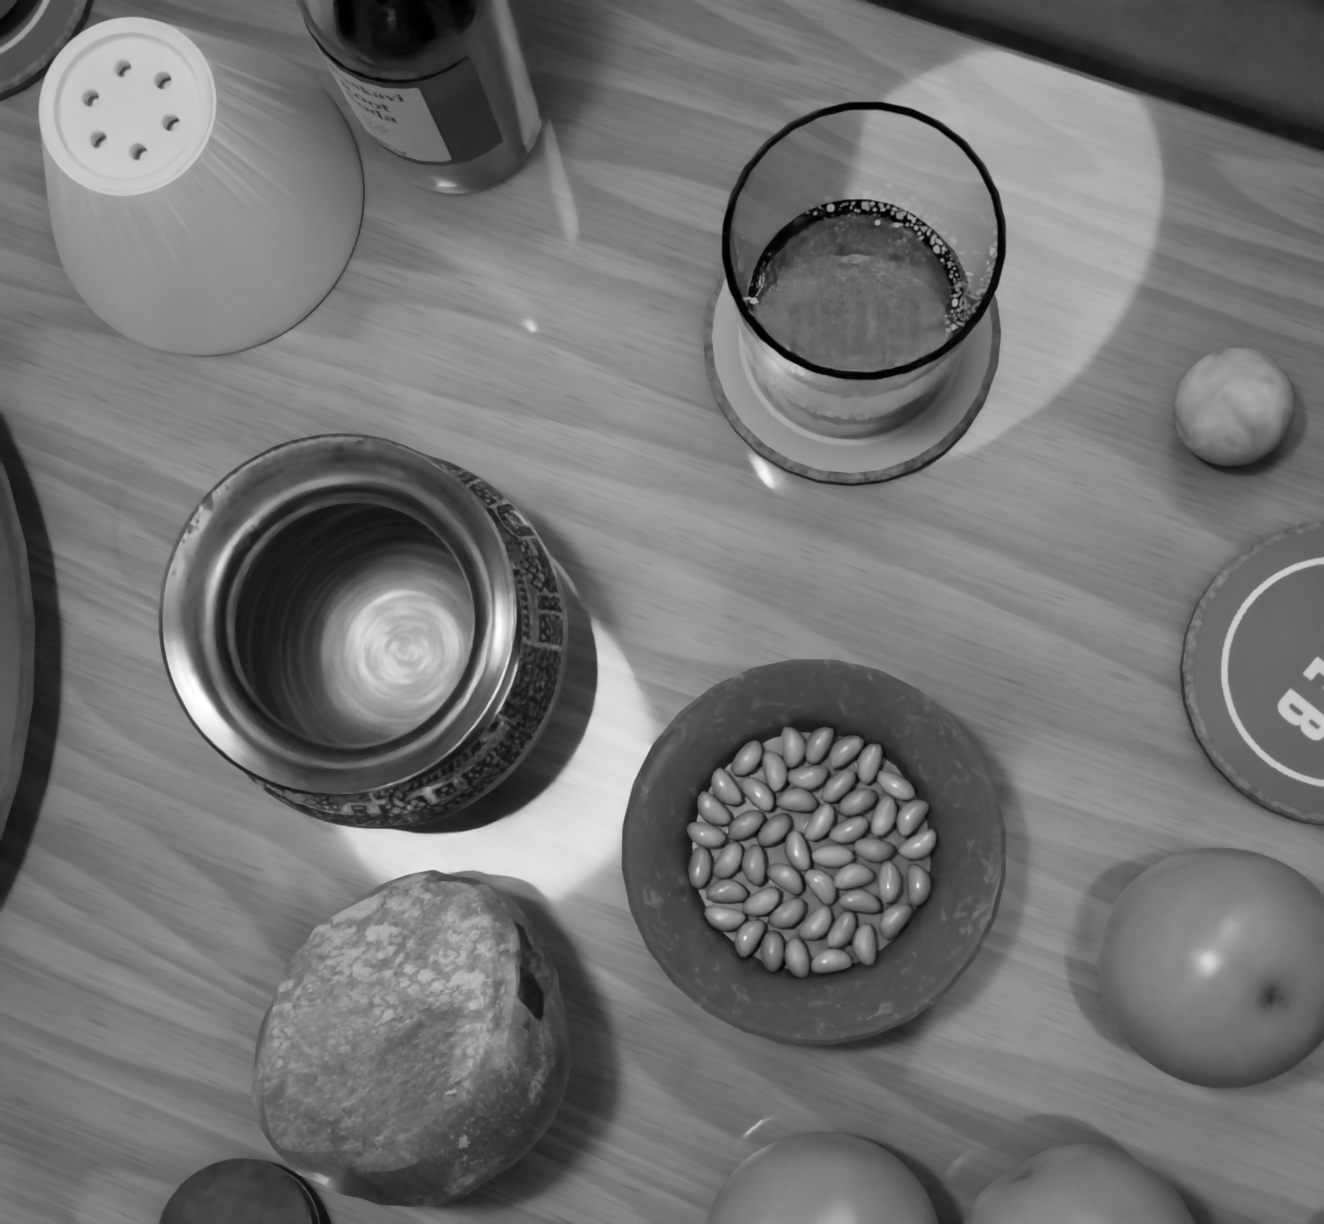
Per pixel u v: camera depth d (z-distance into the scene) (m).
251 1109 0.602
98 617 0.617
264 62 0.589
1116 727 0.588
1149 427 0.594
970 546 0.596
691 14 0.614
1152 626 0.589
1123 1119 0.580
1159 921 0.528
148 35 0.548
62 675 0.616
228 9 0.627
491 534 0.507
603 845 0.598
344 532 0.592
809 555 0.599
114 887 0.610
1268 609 0.581
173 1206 0.582
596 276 0.611
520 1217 0.593
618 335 0.609
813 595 0.598
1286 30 0.586
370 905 0.565
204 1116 0.603
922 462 0.593
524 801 0.601
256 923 0.606
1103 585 0.591
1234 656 0.581
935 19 0.606
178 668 0.512
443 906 0.550
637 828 0.564
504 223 0.615
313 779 0.508
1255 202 0.596
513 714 0.539
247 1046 0.603
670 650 0.601
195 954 0.607
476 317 0.613
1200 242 0.596
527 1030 0.521
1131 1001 0.533
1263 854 0.582
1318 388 0.590
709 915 0.583
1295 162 0.596
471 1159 0.516
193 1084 0.604
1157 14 0.590
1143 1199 0.523
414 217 0.617
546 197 0.614
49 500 0.621
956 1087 0.585
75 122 0.551
